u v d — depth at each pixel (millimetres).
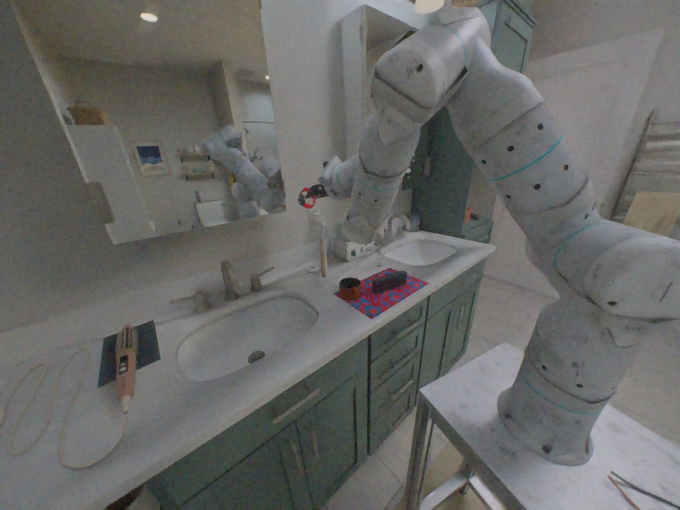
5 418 481
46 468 395
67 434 447
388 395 989
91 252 676
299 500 769
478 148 346
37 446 428
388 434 1095
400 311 789
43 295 637
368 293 872
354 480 1048
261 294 906
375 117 351
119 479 378
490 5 996
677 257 260
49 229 611
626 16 1570
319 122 1012
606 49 1586
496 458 431
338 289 912
